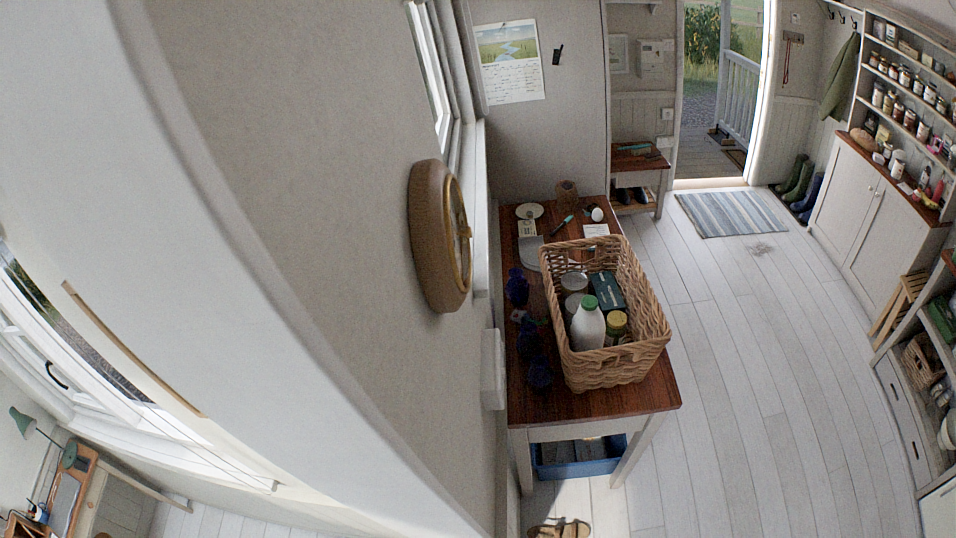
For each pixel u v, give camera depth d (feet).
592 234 4.229
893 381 3.484
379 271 0.864
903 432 2.956
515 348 3.414
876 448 3.222
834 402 4.174
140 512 4.945
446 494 1.052
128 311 0.453
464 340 1.878
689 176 9.367
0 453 2.405
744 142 9.495
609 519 4.333
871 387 3.955
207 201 0.316
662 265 7.348
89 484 3.358
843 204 5.341
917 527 1.731
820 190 6.084
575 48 3.623
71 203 0.307
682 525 3.942
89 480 3.385
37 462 3.103
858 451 3.396
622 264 3.269
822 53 5.366
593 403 2.864
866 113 4.399
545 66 3.817
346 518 3.401
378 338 0.814
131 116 0.241
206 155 0.311
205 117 0.350
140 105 0.235
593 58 3.677
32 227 0.335
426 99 1.573
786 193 7.822
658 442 4.924
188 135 0.285
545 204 4.858
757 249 6.990
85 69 0.199
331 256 0.644
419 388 1.062
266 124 0.469
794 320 5.535
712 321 6.111
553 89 4.005
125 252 0.363
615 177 7.761
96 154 0.264
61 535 2.518
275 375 0.529
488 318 3.110
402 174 1.117
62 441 3.753
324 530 4.668
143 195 0.303
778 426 4.377
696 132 11.131
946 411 2.233
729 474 4.199
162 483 4.856
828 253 6.232
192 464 2.703
